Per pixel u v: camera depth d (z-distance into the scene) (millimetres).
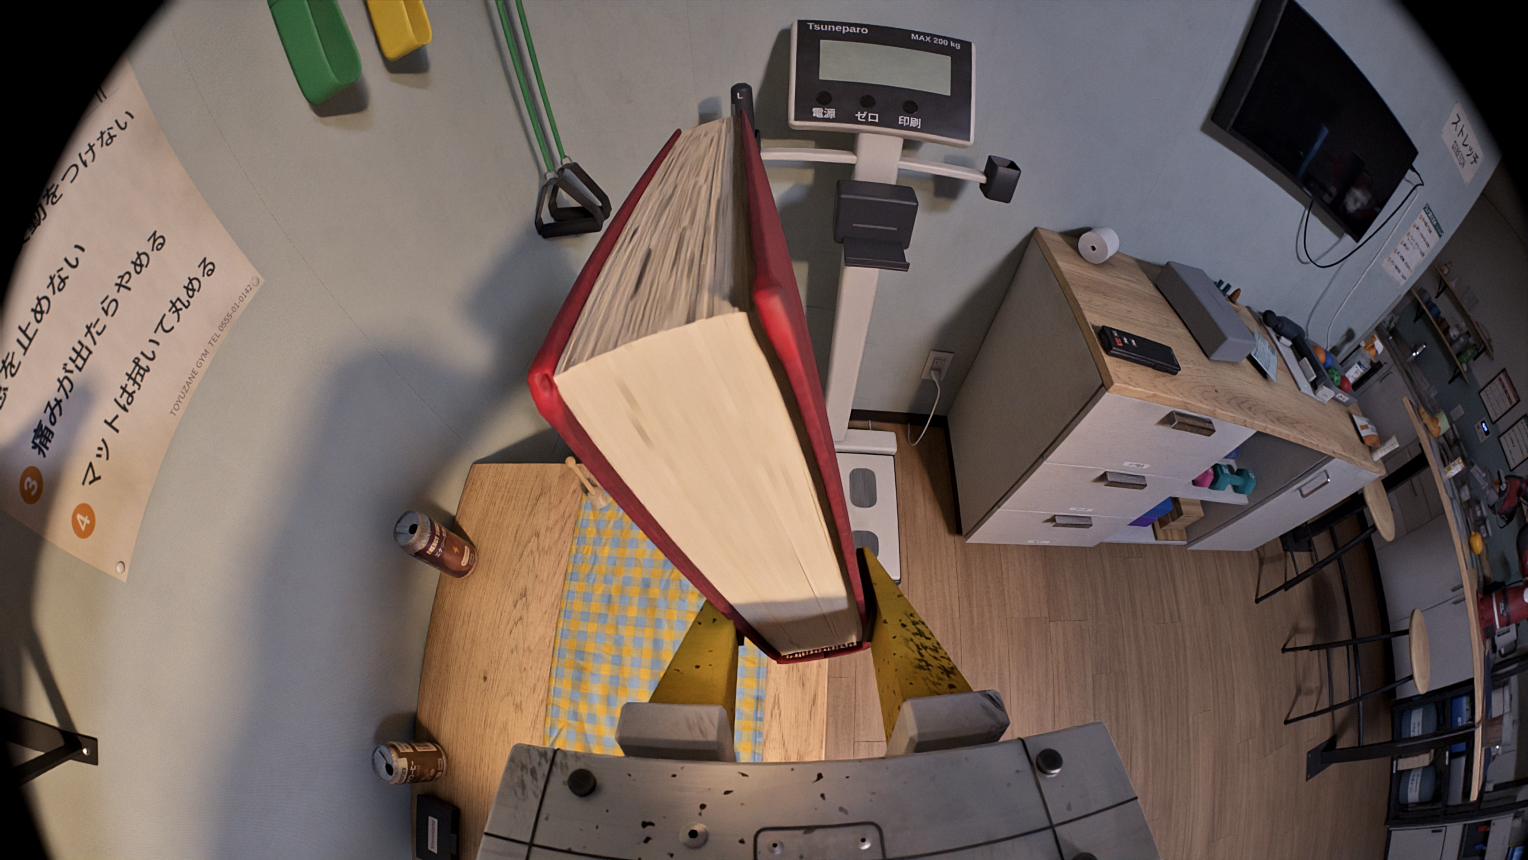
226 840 123
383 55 196
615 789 78
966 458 1244
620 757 84
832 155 579
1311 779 872
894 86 466
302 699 278
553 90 510
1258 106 261
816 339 1159
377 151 273
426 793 419
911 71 448
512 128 502
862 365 1242
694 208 84
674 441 73
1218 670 1126
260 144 120
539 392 57
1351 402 607
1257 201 468
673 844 69
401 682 445
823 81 469
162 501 127
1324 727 952
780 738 472
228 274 153
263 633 240
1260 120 283
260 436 236
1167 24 247
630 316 61
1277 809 862
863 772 82
